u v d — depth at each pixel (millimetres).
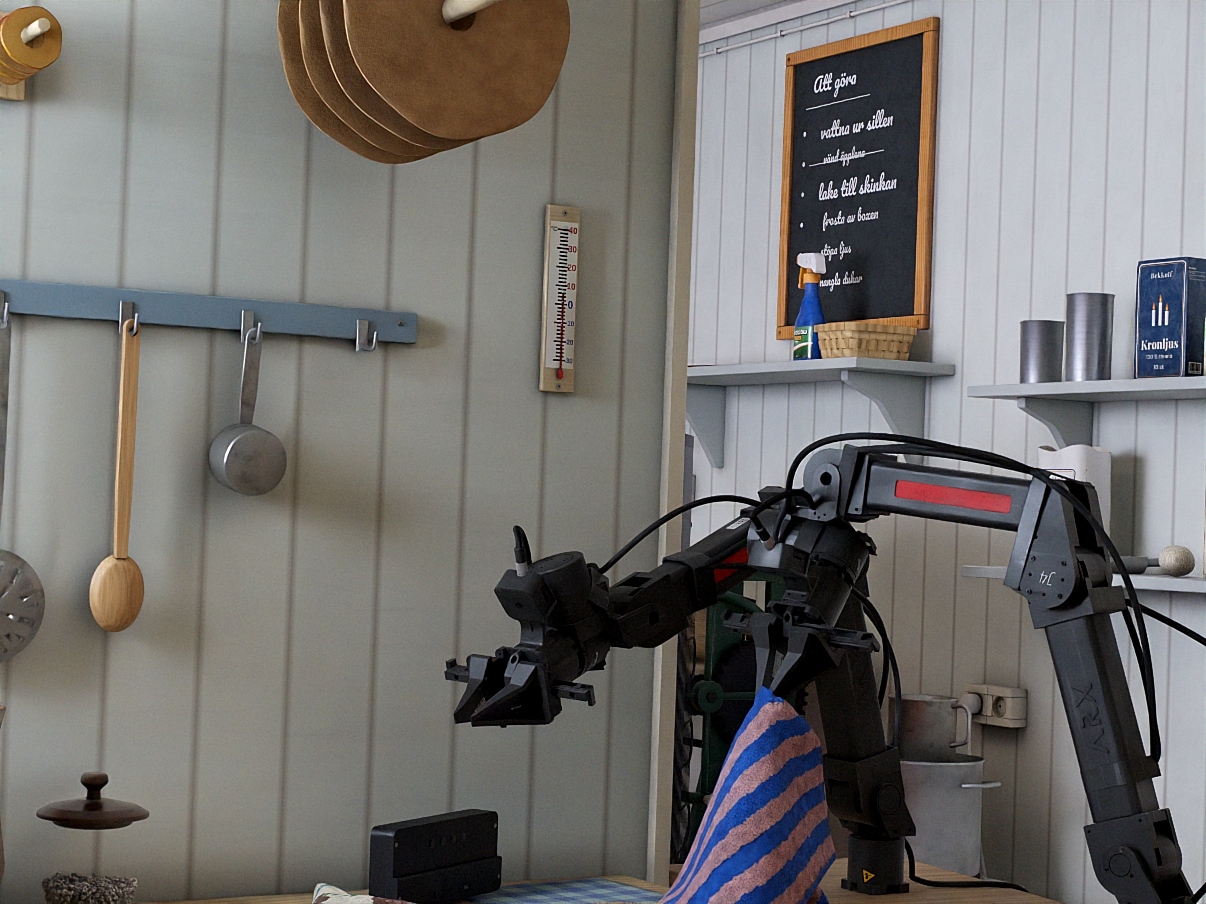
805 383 4874
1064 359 4190
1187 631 2127
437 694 2403
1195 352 3777
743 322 5084
